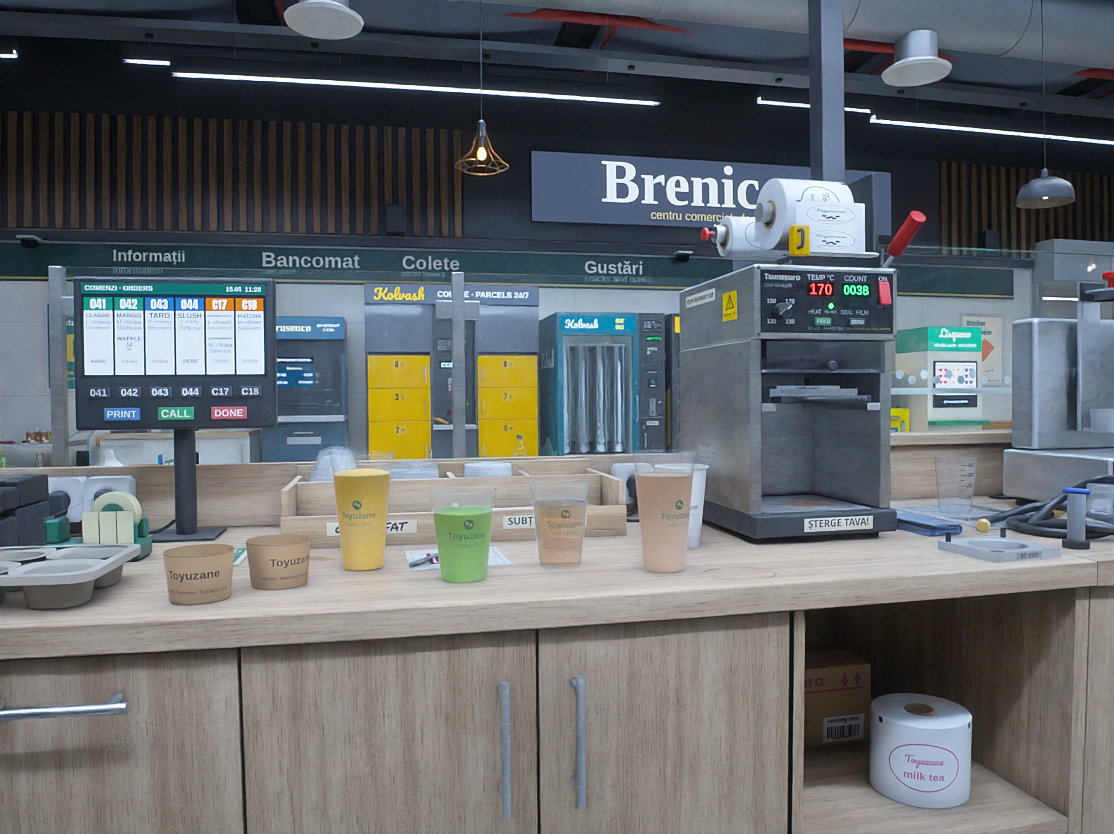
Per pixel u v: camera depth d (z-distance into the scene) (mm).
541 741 1033
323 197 6908
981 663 1398
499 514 1424
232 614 945
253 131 6777
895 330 1398
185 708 943
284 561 1065
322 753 977
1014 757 1319
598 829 1051
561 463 1721
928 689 1540
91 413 1397
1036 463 1729
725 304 1457
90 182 6492
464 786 1013
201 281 1430
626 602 1036
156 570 1190
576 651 1039
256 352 1451
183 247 6683
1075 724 1204
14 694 904
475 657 1013
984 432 1971
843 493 1537
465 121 7132
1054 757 1236
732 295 1427
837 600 1098
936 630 1517
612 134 7409
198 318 1429
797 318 1358
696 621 1072
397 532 1388
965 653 1438
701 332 1572
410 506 1522
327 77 5067
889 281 1392
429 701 1002
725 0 4619
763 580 1102
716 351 1501
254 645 944
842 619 1840
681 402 1685
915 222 1359
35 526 1321
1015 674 1318
